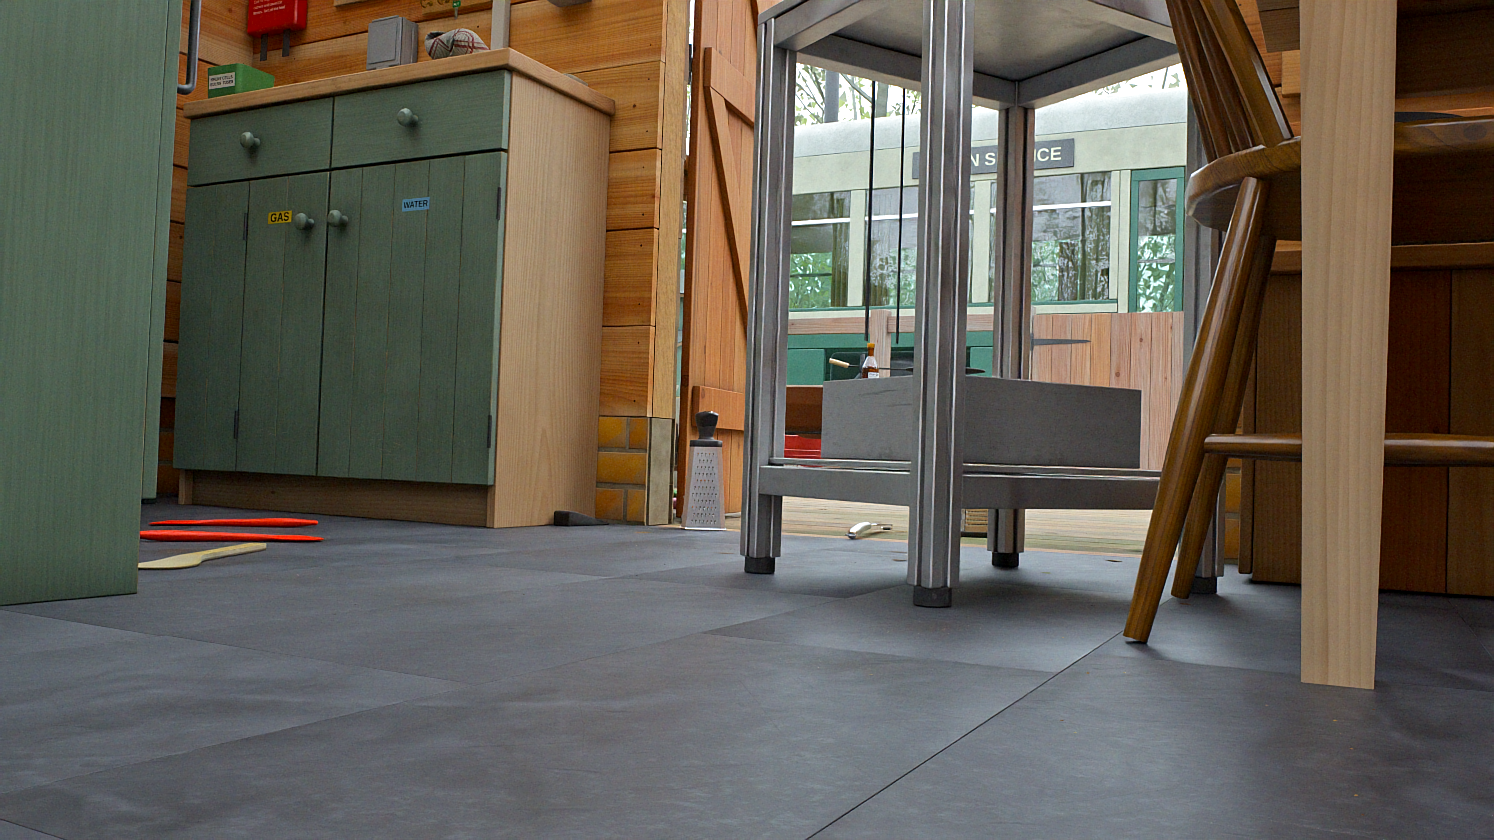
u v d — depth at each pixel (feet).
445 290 7.427
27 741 1.856
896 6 4.879
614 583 4.455
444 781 1.739
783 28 4.983
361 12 9.469
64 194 3.420
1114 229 26.889
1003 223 5.818
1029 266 5.798
